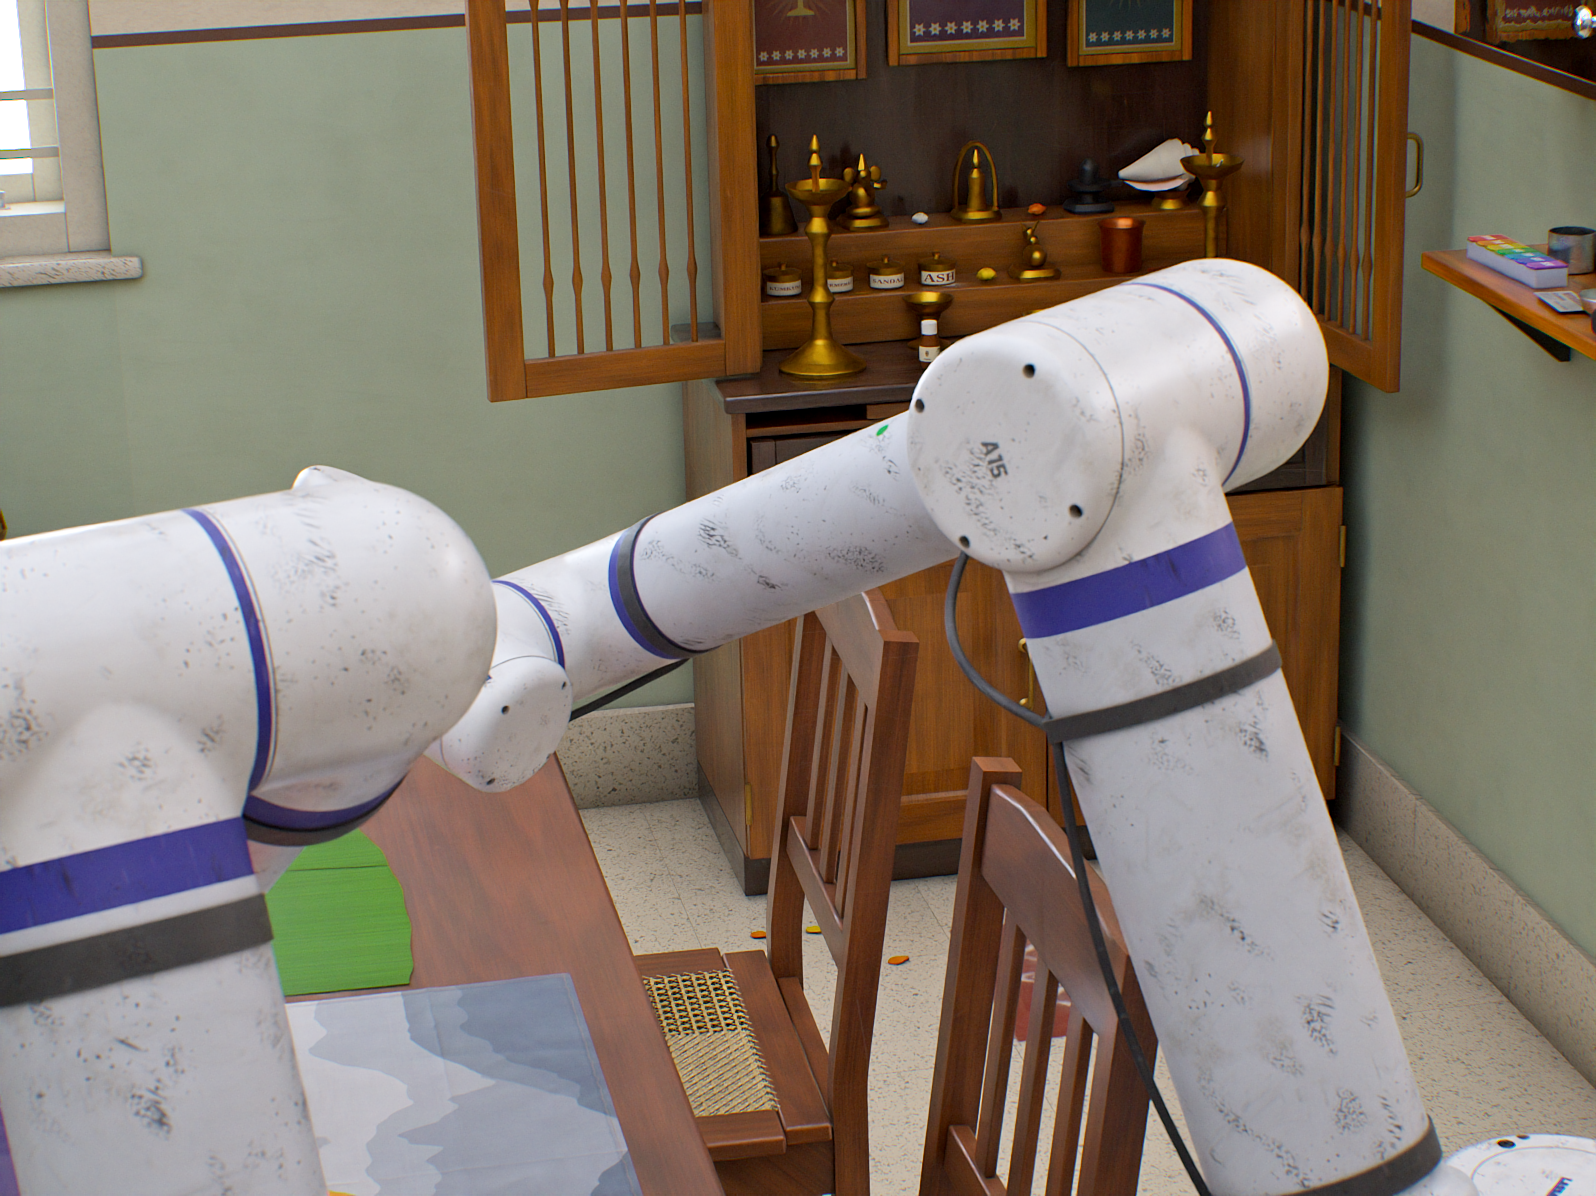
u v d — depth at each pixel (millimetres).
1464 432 4268
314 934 2681
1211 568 1770
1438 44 4240
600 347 4788
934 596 4525
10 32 4636
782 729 4538
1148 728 1765
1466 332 4232
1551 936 4102
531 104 4661
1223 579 1775
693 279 4403
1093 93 4796
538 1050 2463
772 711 4527
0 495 4674
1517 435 4100
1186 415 1779
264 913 1451
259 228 4635
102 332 4634
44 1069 1396
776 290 4609
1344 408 4698
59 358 4633
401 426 4763
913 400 1786
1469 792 4359
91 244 4644
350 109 4611
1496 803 4270
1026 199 4824
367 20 4578
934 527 2031
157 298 4636
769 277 4607
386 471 4779
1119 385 1741
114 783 1398
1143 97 4814
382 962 2623
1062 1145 2361
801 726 3249
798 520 2091
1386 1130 1787
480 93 4227
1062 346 1739
